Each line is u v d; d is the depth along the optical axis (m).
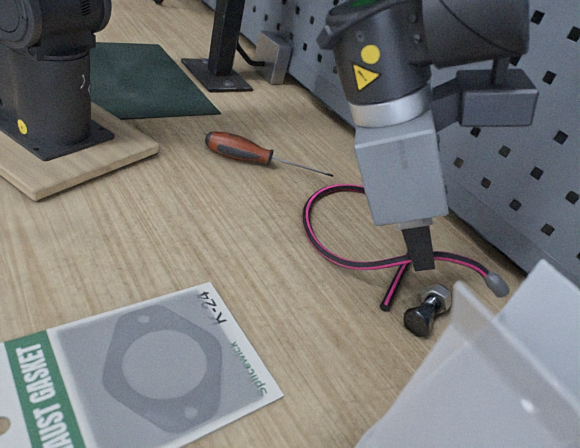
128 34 0.734
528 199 0.448
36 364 0.288
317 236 0.458
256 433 0.291
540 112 0.425
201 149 0.528
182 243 0.404
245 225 0.444
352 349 0.361
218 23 0.639
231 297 0.371
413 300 0.421
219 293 0.371
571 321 0.194
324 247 0.434
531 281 0.206
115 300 0.342
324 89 0.660
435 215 0.303
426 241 0.348
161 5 0.882
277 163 0.545
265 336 0.350
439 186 0.291
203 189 0.472
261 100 0.667
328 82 0.651
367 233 0.483
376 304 0.405
